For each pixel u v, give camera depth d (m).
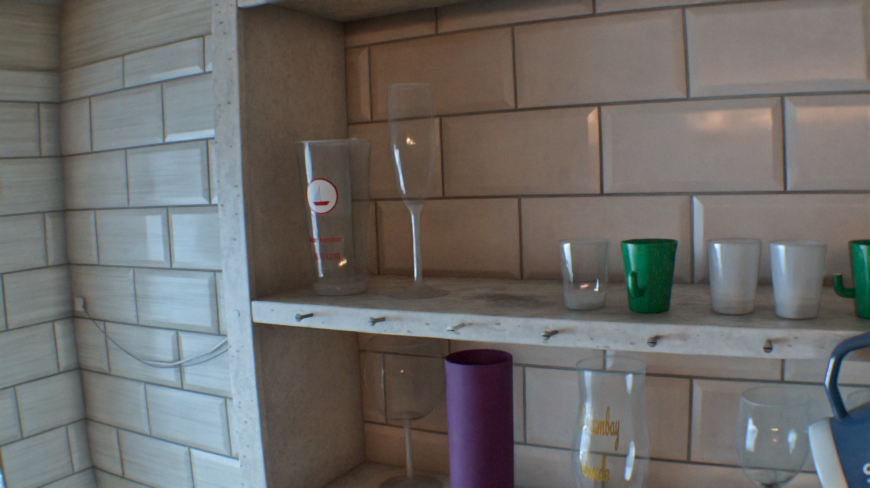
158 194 1.150
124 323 1.233
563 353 0.848
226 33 0.766
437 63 0.891
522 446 0.887
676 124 0.761
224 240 0.793
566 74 0.814
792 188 0.711
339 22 0.937
